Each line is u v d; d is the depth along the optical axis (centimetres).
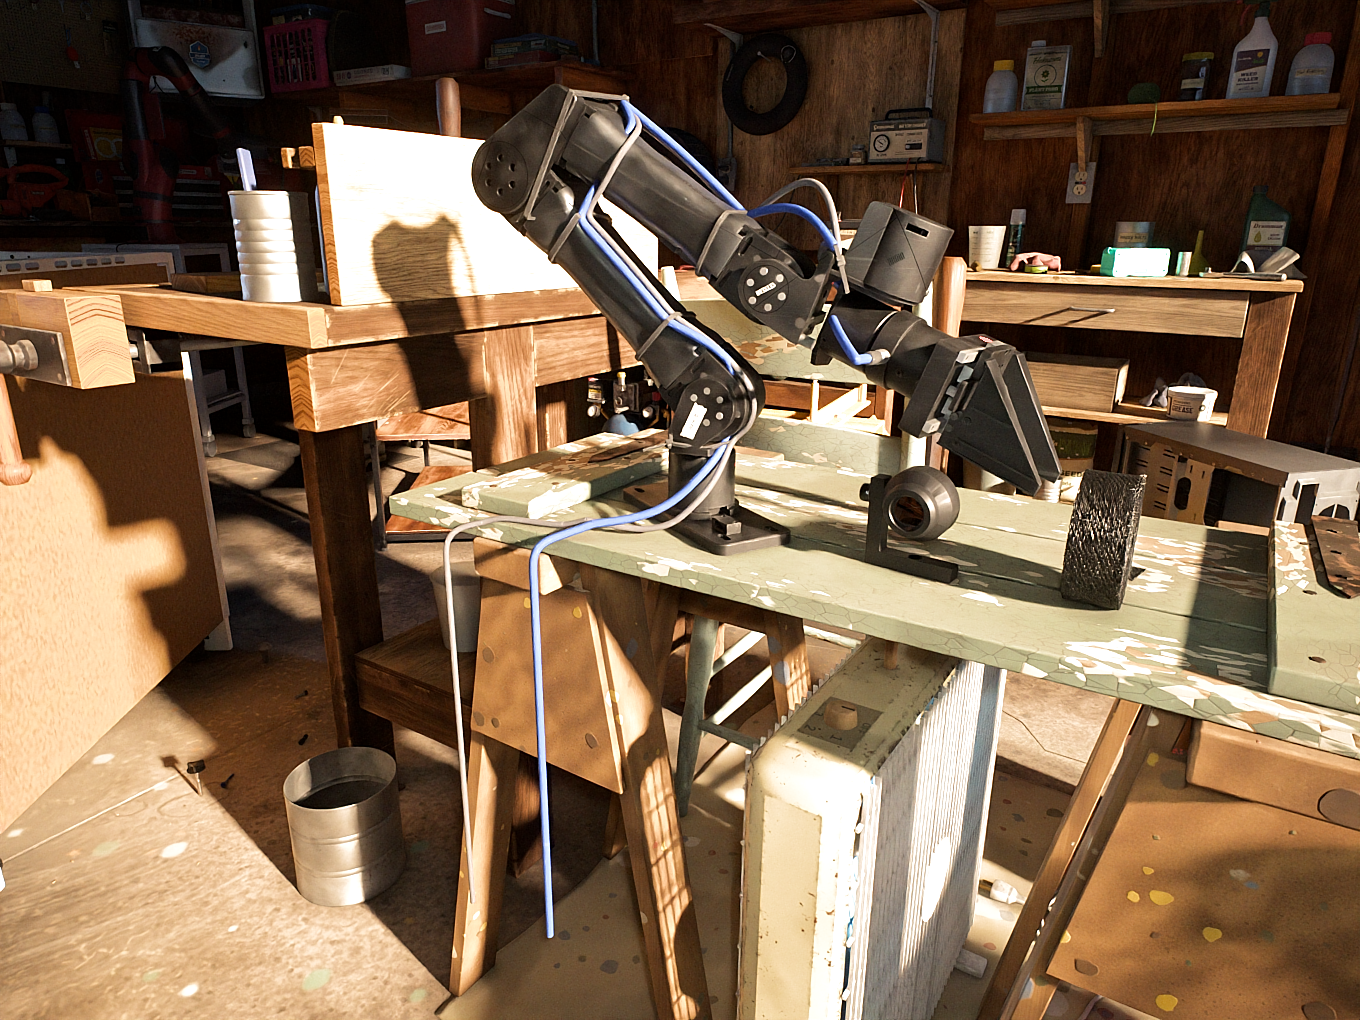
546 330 117.5
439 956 118.7
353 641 145.6
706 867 135.5
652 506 81.8
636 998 112.4
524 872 134.3
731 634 213.0
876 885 74.6
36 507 137.9
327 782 136.9
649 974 116.0
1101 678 54.7
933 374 63.4
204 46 401.2
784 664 109.4
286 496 317.8
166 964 117.1
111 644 157.2
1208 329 219.8
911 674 84.2
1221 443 196.4
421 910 126.7
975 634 58.8
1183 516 203.4
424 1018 109.5
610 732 83.0
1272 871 54.3
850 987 73.8
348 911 126.4
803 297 68.6
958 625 60.1
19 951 119.0
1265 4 224.3
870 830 70.4
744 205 326.3
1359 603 59.3
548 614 83.7
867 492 69.7
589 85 333.4
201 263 475.1
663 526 75.9
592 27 342.7
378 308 91.8
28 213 385.3
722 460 76.2
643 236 128.2
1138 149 263.7
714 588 69.0
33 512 137.2
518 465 99.7
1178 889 57.6
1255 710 50.5
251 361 508.2
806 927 72.2
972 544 75.6
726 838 141.9
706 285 144.7
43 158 403.8
